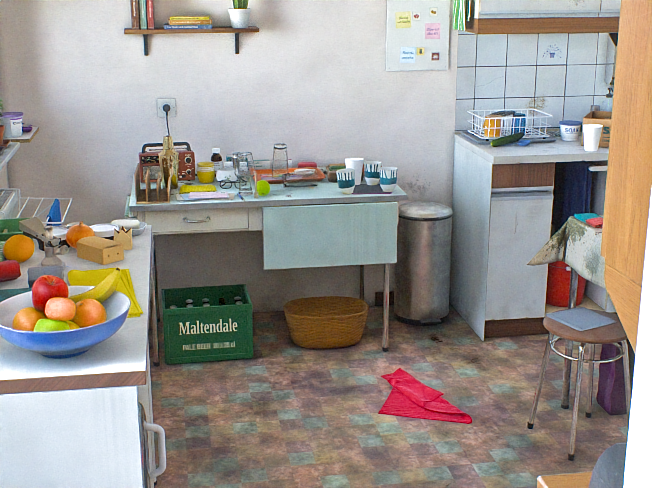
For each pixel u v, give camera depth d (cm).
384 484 326.7
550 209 436.4
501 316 447.4
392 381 402.2
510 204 432.8
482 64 472.6
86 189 459.4
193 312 420.7
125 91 449.7
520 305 447.4
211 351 427.5
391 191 419.1
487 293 443.1
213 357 428.1
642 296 102.4
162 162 423.0
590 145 432.9
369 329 466.1
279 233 408.5
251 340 429.0
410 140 477.5
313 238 411.4
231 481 329.0
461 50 469.1
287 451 349.2
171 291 445.3
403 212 460.6
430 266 461.9
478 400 389.5
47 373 194.7
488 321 452.7
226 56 452.5
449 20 463.2
